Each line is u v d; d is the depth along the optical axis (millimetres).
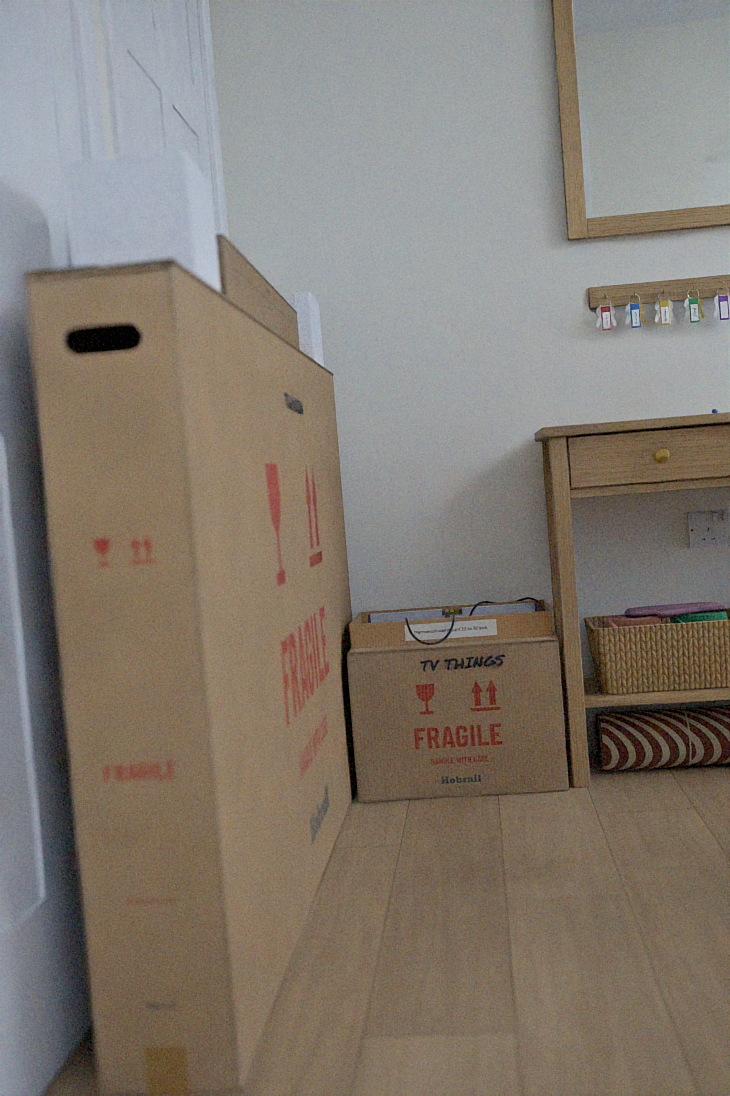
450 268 2954
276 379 2087
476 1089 1399
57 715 1609
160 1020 1433
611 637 2680
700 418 2595
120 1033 1438
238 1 2959
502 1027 1549
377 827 2488
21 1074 1395
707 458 2613
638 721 2755
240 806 1536
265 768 1726
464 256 2949
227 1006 1426
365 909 2015
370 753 2683
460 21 2919
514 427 2963
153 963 1430
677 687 2690
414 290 2964
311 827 2102
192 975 1427
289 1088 1436
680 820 2375
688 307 2887
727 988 1613
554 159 2919
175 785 1415
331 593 2619
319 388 2674
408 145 2945
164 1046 1435
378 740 2680
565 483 2638
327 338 2988
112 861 1427
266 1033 1585
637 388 2934
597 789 2648
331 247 2975
